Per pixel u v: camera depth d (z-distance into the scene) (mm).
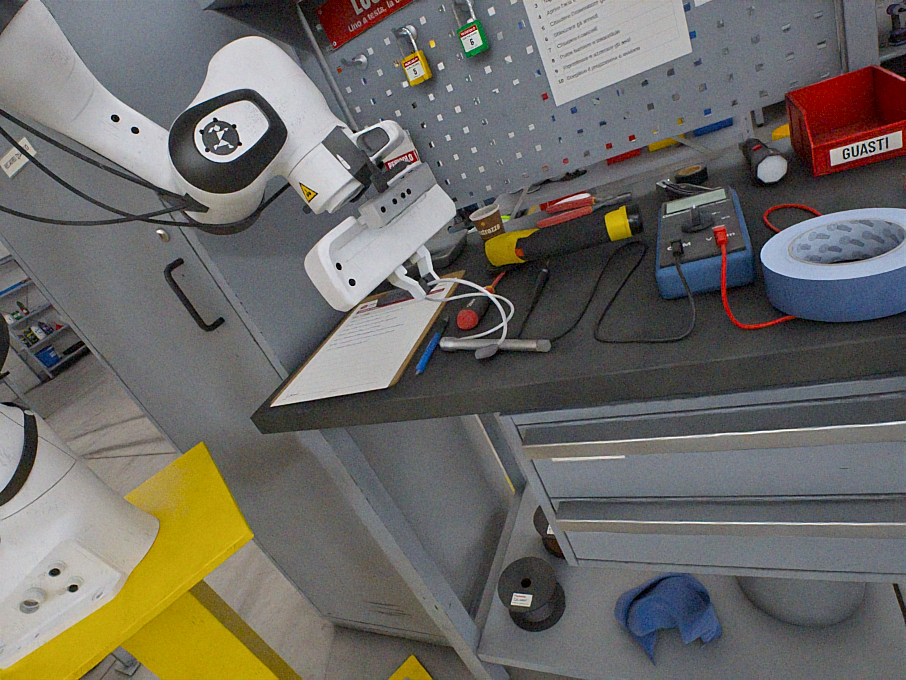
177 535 642
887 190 519
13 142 452
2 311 7297
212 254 749
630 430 524
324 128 510
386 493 855
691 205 593
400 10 843
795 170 653
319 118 511
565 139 867
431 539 1106
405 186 503
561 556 1108
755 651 806
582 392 489
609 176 2239
